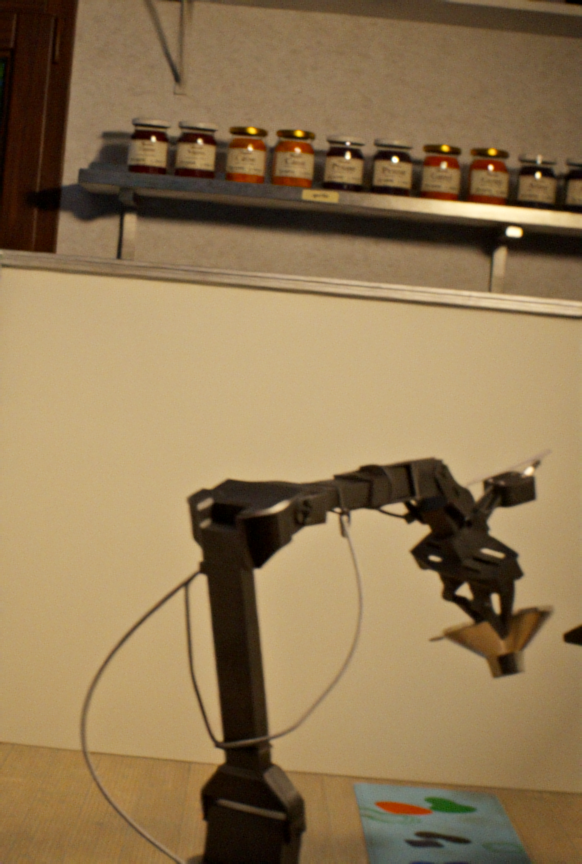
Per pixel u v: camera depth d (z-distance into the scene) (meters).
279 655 2.907
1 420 2.942
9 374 2.940
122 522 2.927
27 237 3.671
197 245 3.666
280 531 1.782
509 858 2.447
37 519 2.939
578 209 3.409
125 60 3.673
